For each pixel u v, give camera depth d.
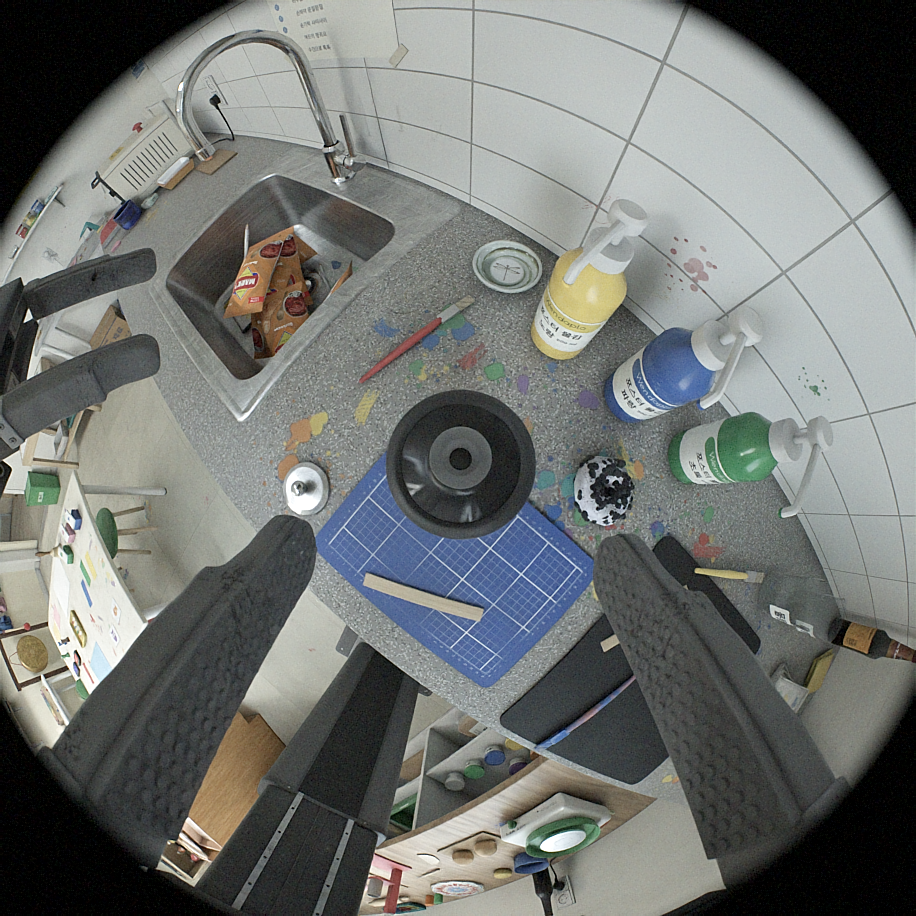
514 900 0.335
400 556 0.356
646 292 0.332
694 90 0.079
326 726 0.507
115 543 0.919
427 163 0.360
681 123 0.117
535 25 0.087
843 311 0.121
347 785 0.373
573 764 0.324
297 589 0.083
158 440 1.288
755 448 0.218
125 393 1.325
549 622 0.346
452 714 1.081
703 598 0.058
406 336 0.382
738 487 0.358
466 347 0.380
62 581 0.627
